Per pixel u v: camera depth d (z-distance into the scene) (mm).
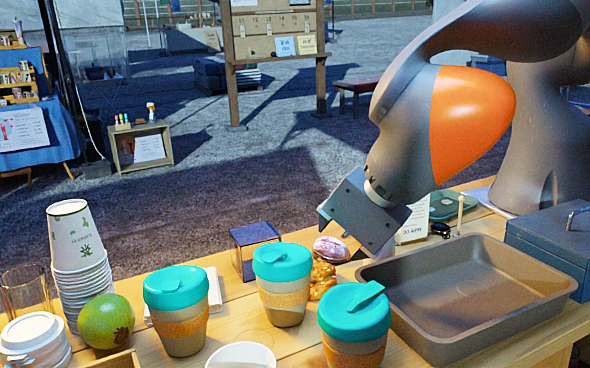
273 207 3282
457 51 8681
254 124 5621
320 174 3858
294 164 4167
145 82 9495
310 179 3744
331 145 4626
